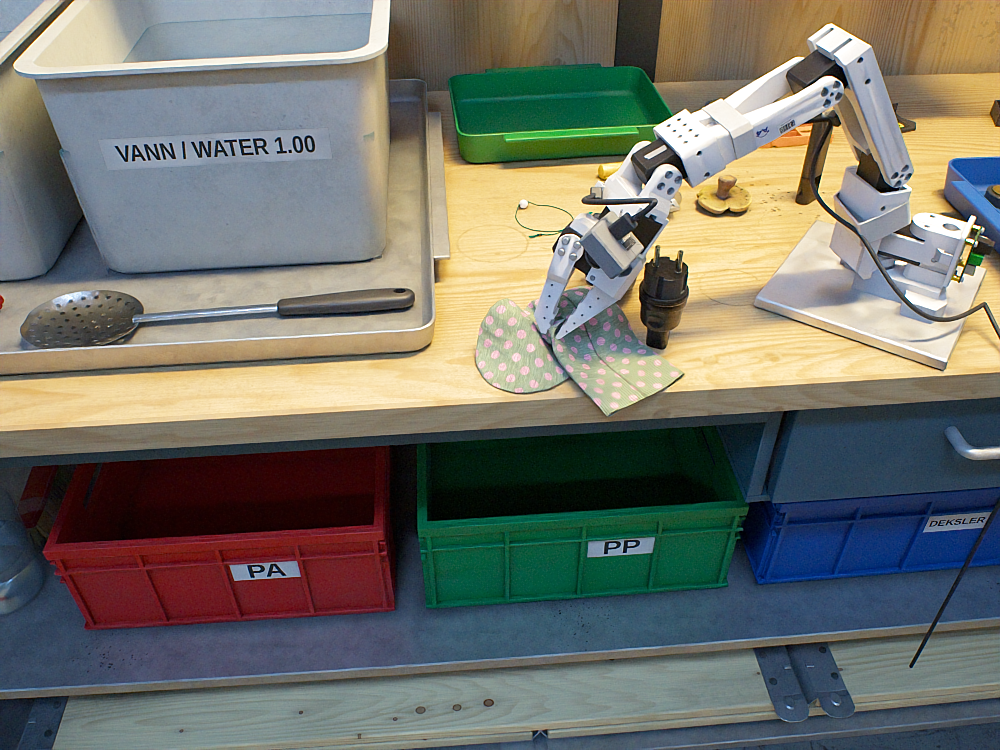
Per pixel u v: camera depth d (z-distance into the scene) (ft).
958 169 3.116
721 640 3.616
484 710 4.155
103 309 2.628
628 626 3.676
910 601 3.745
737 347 2.478
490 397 2.327
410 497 4.252
